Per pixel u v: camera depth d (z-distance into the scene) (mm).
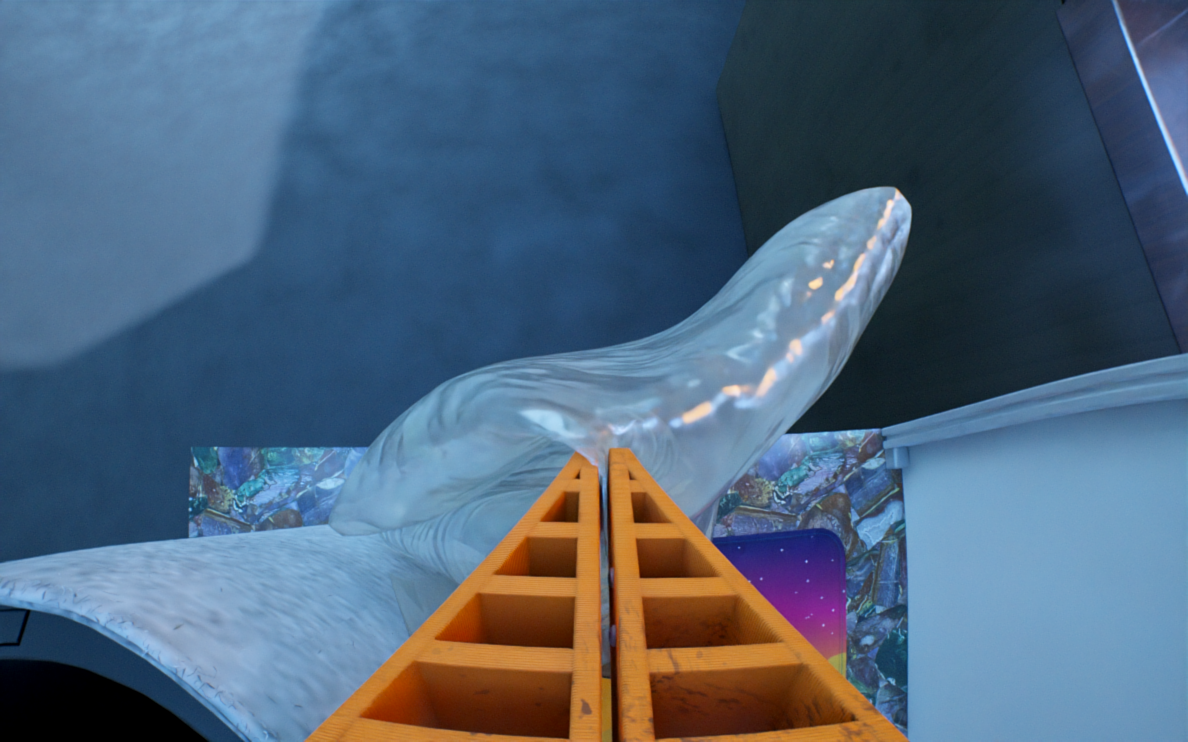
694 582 70
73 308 1321
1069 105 391
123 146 1448
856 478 464
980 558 345
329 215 1380
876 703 419
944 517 395
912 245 661
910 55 587
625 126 1446
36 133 1459
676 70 1499
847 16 715
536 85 1476
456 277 1342
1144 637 229
